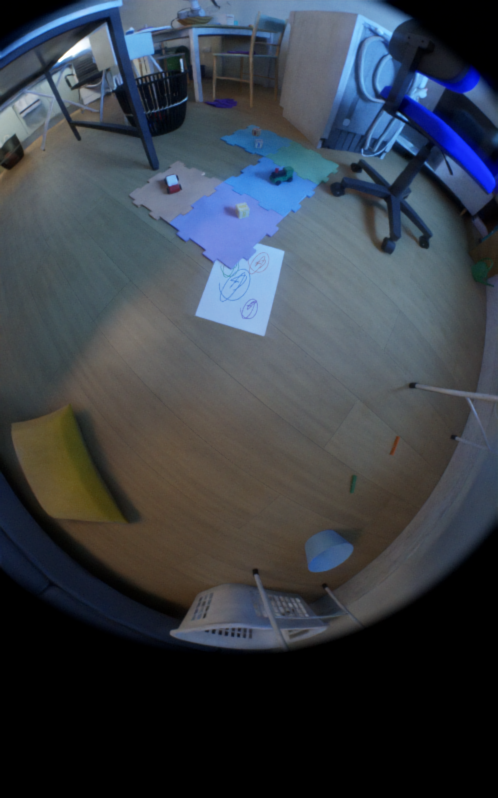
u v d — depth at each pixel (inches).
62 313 23.01
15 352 21.11
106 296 23.65
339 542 10.89
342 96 19.80
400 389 19.89
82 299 23.57
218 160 31.12
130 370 21.10
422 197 31.61
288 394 20.40
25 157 45.08
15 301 23.66
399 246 26.25
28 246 27.02
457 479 10.16
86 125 28.30
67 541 11.15
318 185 29.45
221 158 31.32
